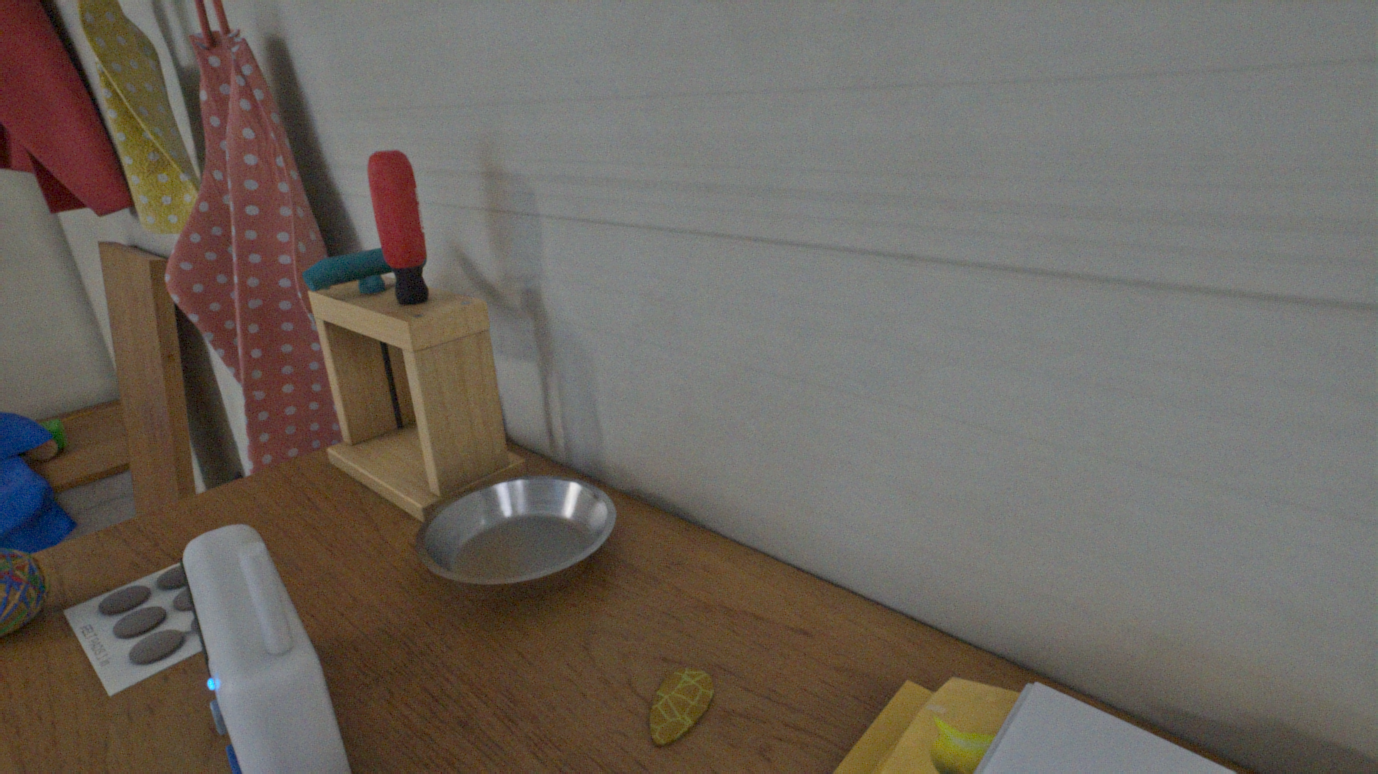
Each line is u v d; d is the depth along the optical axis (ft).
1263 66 0.794
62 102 3.752
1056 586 1.128
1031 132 0.960
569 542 1.580
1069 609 1.125
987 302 1.067
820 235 1.219
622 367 1.662
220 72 2.321
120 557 1.619
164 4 2.828
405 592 1.454
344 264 1.741
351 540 1.637
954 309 1.103
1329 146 0.780
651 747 1.083
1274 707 0.979
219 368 3.888
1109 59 0.881
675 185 1.395
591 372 1.744
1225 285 0.872
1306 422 0.862
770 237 1.287
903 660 1.221
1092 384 1.004
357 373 1.955
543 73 1.543
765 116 1.219
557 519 1.666
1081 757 0.787
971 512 1.187
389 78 1.943
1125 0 0.854
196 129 3.024
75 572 1.576
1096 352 0.989
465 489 1.751
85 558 1.624
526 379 1.939
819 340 1.284
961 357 1.119
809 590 1.403
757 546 1.545
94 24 2.559
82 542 1.685
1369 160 0.765
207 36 2.254
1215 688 1.020
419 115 1.902
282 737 0.898
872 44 1.064
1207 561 0.976
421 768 1.067
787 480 1.433
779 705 1.145
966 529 1.202
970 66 0.985
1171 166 0.872
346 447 1.978
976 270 1.063
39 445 4.915
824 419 1.328
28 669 1.309
